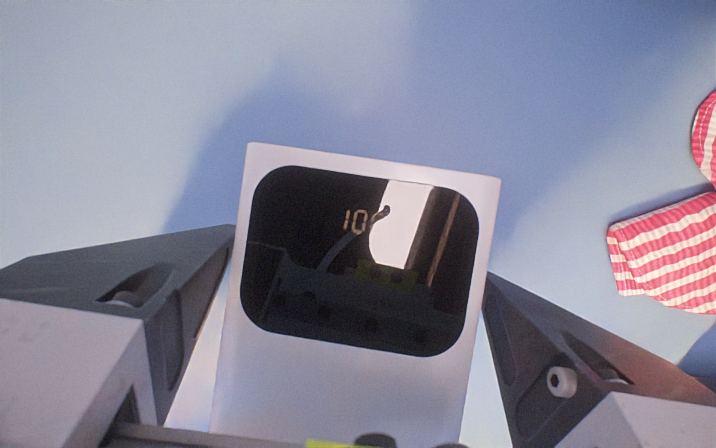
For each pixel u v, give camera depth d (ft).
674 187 0.806
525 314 0.337
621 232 0.778
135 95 0.827
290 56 0.806
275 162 0.360
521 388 0.321
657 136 0.796
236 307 0.368
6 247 0.877
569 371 0.267
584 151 0.805
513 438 0.319
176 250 0.313
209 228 0.384
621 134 0.798
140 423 0.230
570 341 0.309
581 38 0.780
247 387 0.368
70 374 0.172
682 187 0.805
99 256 0.274
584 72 0.787
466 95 0.801
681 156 0.798
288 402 0.367
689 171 0.801
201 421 0.906
